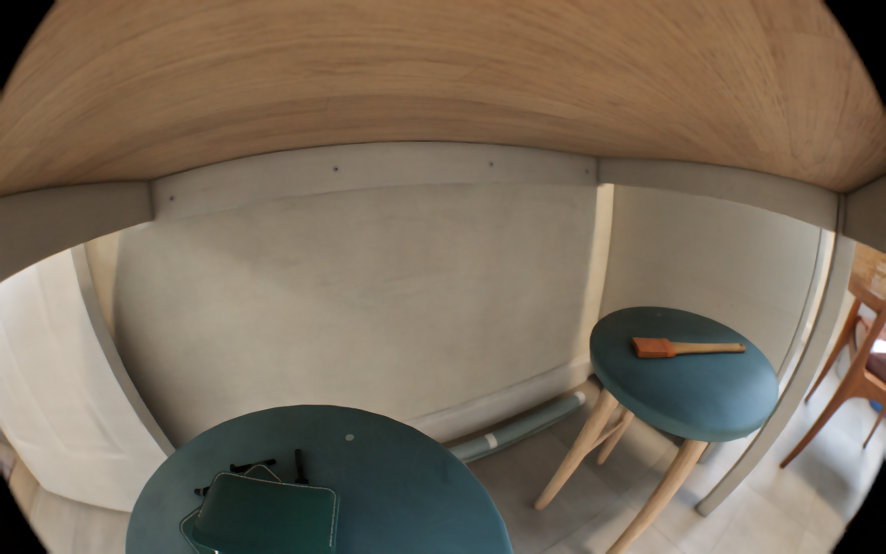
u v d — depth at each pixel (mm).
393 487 180
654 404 229
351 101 185
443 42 101
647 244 628
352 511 157
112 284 301
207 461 172
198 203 325
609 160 559
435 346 612
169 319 374
